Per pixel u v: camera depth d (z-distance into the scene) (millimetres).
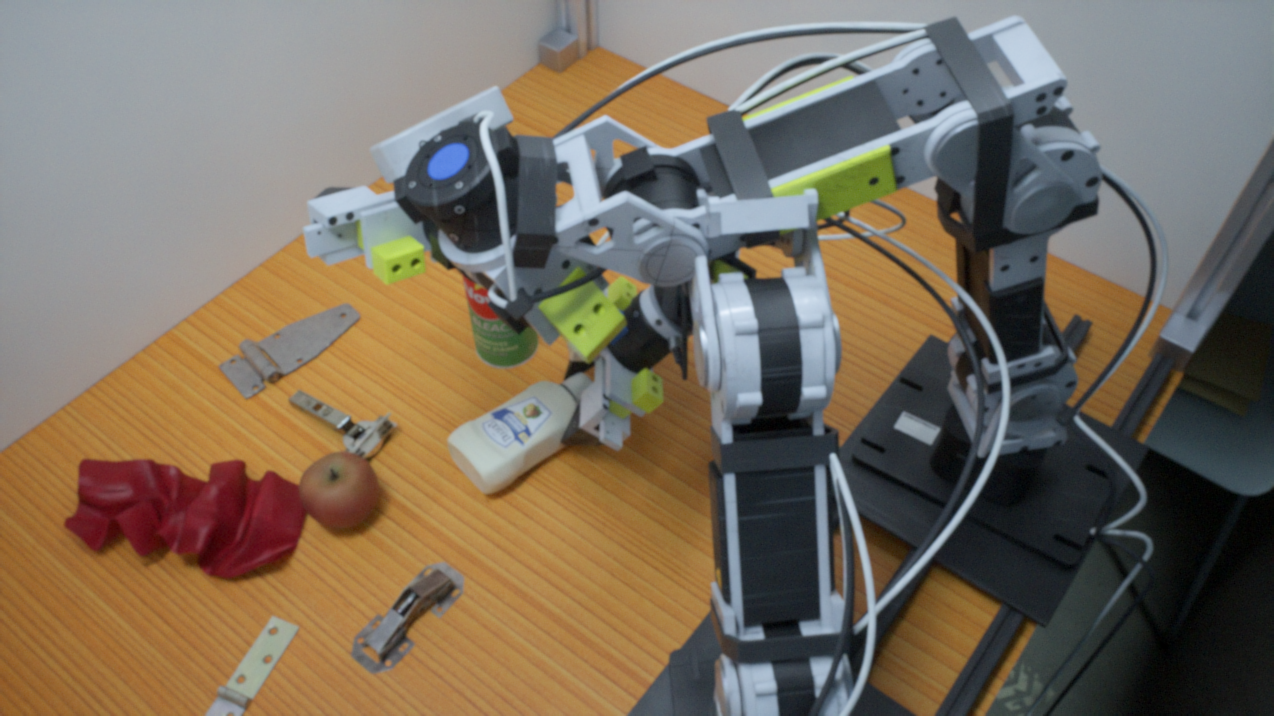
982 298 756
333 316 1135
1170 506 2019
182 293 1120
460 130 617
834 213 641
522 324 667
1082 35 1006
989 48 644
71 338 1035
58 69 893
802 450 652
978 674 861
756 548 668
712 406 679
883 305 1142
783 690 659
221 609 925
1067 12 1001
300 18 1070
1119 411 1050
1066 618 1877
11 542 970
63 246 979
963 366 858
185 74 994
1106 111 1039
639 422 1048
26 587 941
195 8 969
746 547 668
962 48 626
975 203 648
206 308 1150
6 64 856
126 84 950
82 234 989
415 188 605
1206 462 1555
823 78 1236
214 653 900
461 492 999
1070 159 648
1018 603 892
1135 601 943
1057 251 1180
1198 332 1066
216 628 914
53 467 1021
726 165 638
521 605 925
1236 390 1582
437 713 865
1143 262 1119
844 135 629
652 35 1369
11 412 1021
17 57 860
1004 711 1773
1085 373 1080
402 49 1206
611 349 949
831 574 679
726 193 634
